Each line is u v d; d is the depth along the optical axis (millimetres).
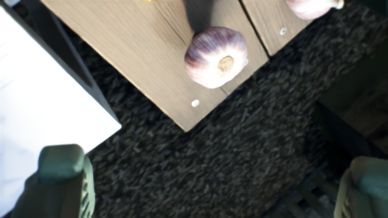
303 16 378
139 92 1490
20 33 384
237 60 328
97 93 538
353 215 120
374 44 2158
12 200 508
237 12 366
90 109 483
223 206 2405
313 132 2423
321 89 2161
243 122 1973
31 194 125
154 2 314
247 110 1928
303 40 1819
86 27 297
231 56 322
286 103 2070
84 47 1259
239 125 1971
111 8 298
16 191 503
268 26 399
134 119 1566
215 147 1977
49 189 127
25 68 408
